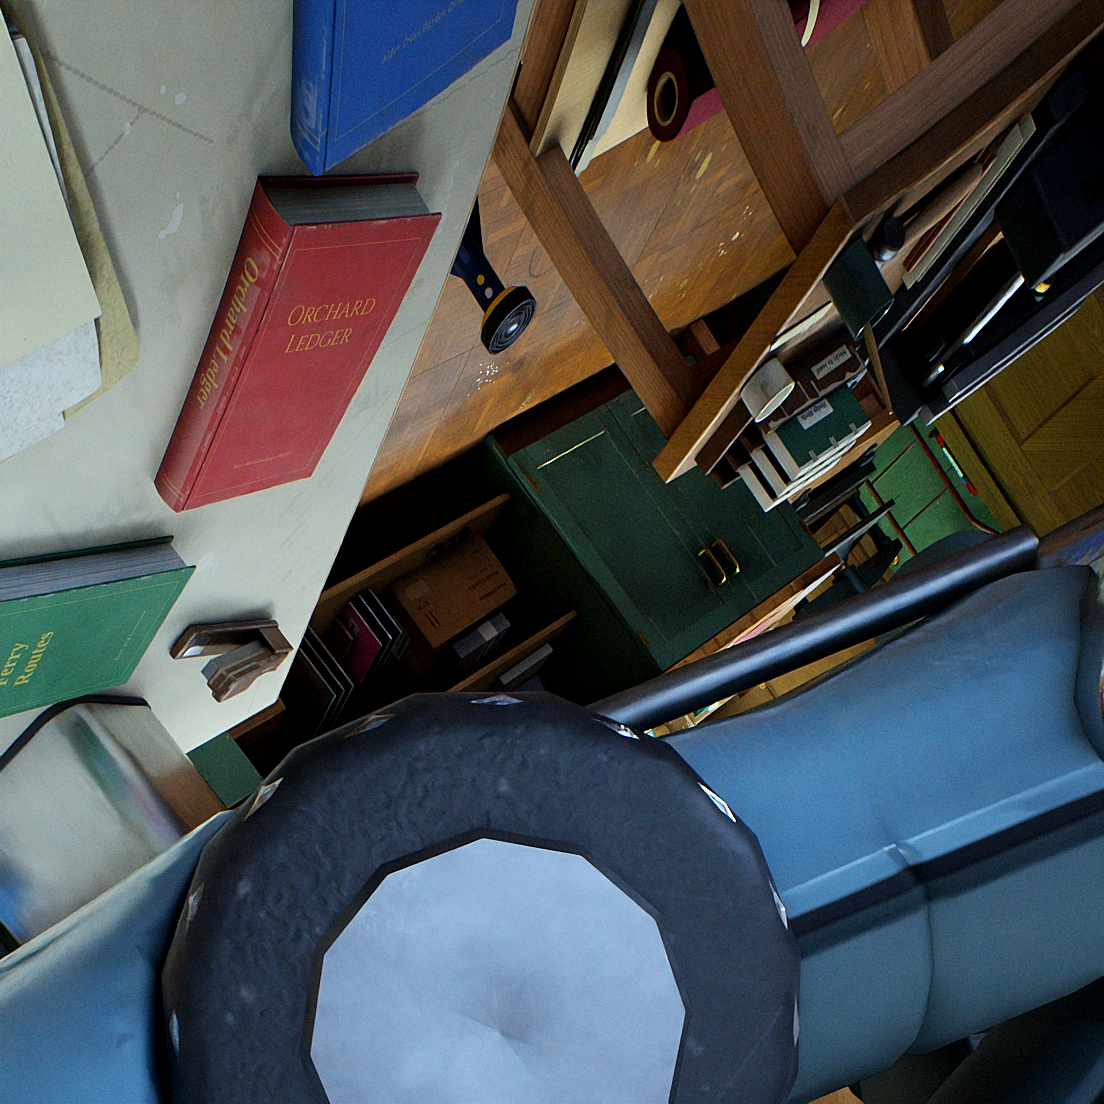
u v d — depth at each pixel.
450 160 0.756
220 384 0.731
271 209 0.650
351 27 0.597
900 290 2.014
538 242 2.593
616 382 3.555
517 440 3.358
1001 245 2.045
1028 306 2.118
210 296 0.694
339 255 0.699
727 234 3.328
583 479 3.362
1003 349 2.109
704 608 3.450
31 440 0.668
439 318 2.551
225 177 0.635
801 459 1.912
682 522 3.475
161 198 0.617
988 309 1.976
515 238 2.511
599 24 1.788
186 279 0.670
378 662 3.286
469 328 2.682
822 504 3.943
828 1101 4.114
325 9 0.582
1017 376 4.948
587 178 2.542
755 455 1.954
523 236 2.529
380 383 0.913
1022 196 1.870
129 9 0.546
